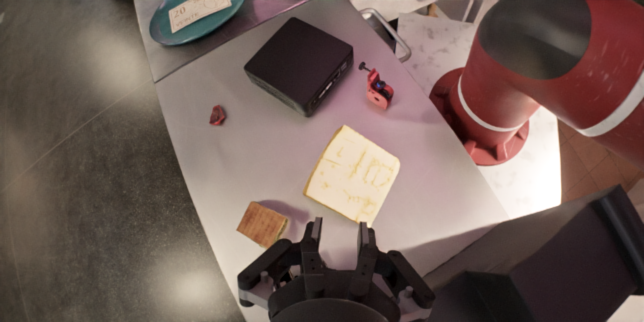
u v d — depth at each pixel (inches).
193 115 19.48
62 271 52.74
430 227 16.06
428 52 23.68
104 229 54.77
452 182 16.66
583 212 7.74
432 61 23.40
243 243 16.72
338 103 18.72
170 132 19.28
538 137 20.75
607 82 7.14
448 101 20.86
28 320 49.68
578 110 8.46
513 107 15.01
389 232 16.20
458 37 23.92
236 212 17.28
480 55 12.85
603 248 7.29
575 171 49.58
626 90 6.87
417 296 7.36
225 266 16.41
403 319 7.14
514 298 7.72
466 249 14.92
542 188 19.62
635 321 17.82
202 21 21.77
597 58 7.07
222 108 19.40
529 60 8.98
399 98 18.46
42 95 68.54
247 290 7.45
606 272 7.05
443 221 16.08
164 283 50.62
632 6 6.60
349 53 17.91
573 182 49.04
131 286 50.85
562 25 7.57
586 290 6.99
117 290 50.77
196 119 19.36
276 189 17.48
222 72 20.27
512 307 8.23
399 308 7.04
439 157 17.16
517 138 20.50
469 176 16.66
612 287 6.86
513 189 19.85
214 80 20.14
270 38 18.76
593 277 7.07
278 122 18.71
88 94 65.87
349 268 15.83
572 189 48.69
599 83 7.32
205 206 17.55
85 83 67.18
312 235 9.73
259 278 7.74
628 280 6.83
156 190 56.19
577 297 6.97
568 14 7.44
